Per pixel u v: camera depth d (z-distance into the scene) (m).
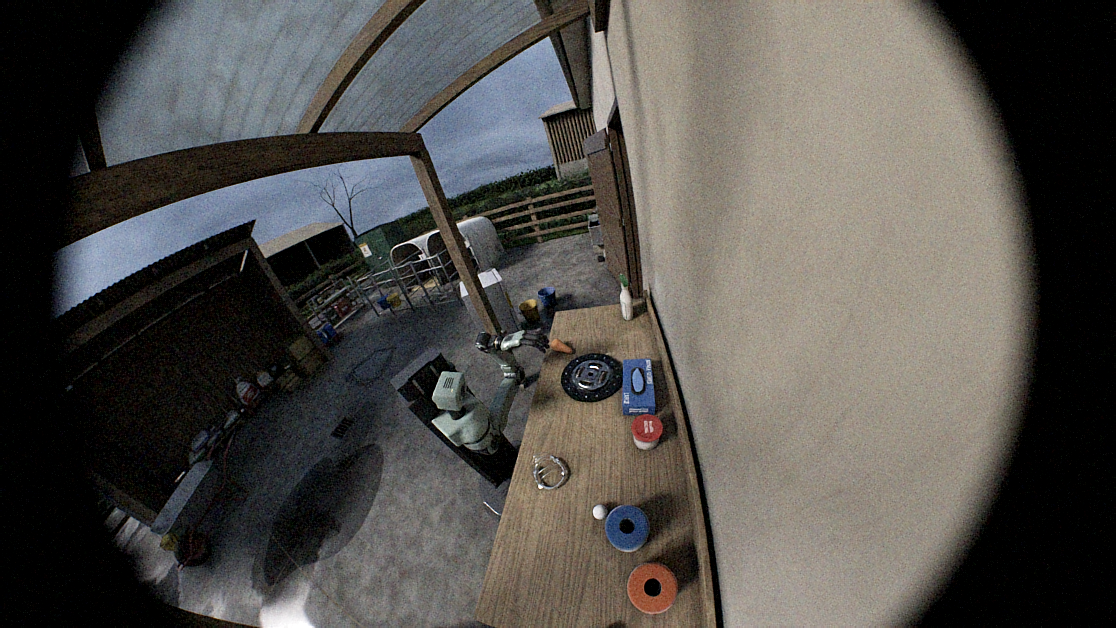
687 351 0.698
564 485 0.684
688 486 0.544
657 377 0.949
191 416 2.073
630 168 1.283
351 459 1.843
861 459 0.103
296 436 2.219
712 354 0.483
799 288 0.194
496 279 2.474
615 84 1.011
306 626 0.589
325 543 1.126
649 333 1.188
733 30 0.162
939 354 0.055
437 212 1.408
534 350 2.681
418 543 1.162
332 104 0.583
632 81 0.682
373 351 3.665
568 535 0.547
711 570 0.368
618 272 3.274
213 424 2.147
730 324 0.382
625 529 0.524
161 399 1.651
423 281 6.083
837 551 0.096
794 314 0.206
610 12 0.605
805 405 0.185
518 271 4.922
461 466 1.656
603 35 0.875
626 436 0.775
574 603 0.389
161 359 1.771
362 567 1.001
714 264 0.424
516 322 2.681
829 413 0.149
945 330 0.052
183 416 1.940
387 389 2.698
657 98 0.504
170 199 0.256
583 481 0.680
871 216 0.097
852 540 0.086
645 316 1.311
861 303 0.117
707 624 0.245
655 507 0.551
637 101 0.707
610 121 1.720
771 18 0.109
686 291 0.647
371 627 0.678
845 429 0.127
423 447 1.871
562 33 1.426
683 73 0.323
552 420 0.917
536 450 0.819
